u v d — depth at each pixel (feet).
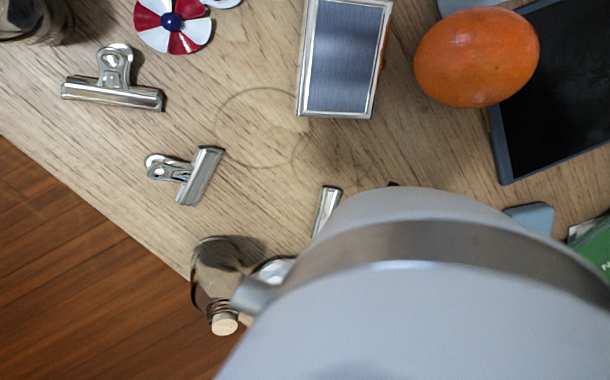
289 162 1.004
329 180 1.058
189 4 0.765
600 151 1.264
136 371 4.295
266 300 0.276
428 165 1.118
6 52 0.750
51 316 3.730
